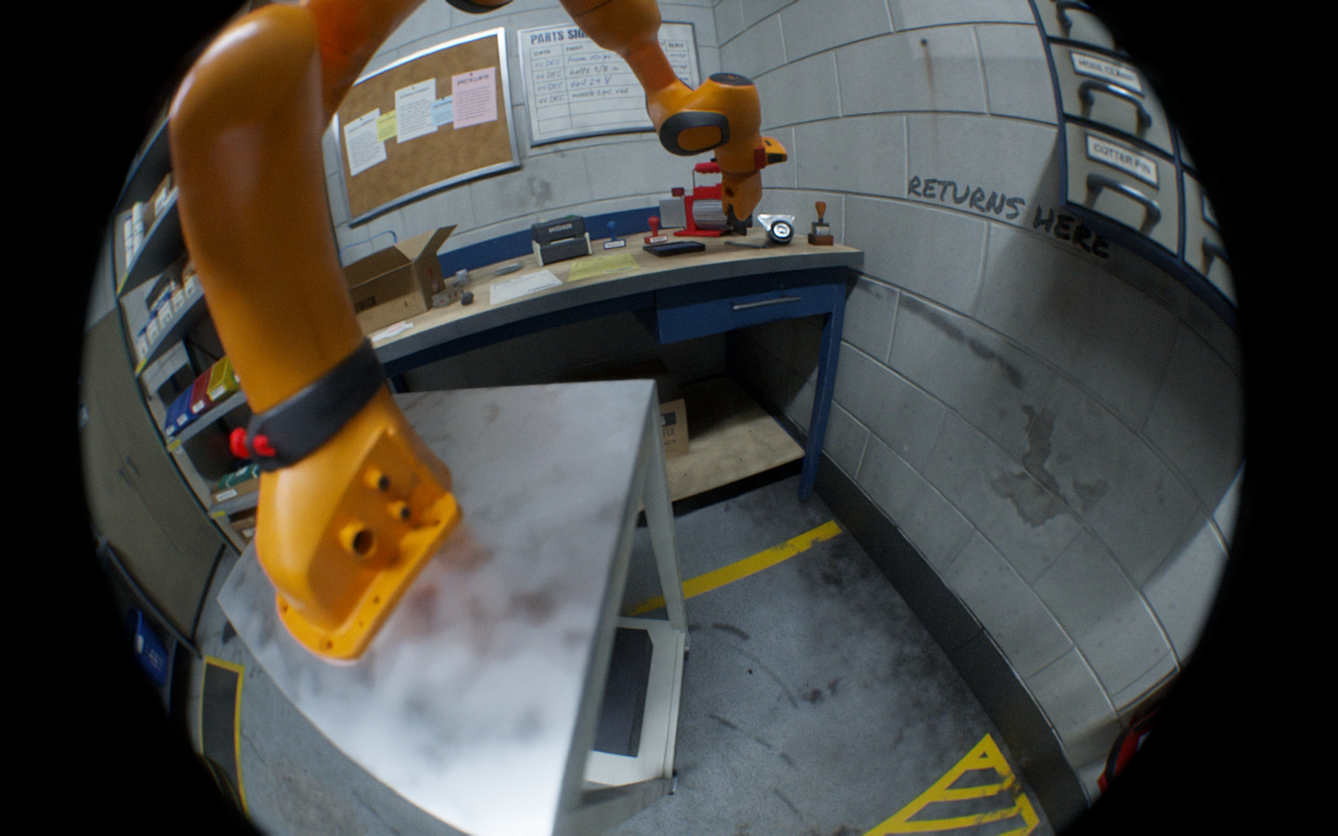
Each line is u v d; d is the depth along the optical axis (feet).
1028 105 0.655
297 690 0.320
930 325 2.052
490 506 0.830
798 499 4.084
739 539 3.751
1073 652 0.811
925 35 0.931
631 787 0.797
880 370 2.681
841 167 2.295
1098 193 0.334
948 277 1.775
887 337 2.506
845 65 1.671
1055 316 1.088
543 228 2.620
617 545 0.734
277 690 1.562
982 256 1.469
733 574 3.392
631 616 3.114
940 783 1.100
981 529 1.839
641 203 3.821
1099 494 0.885
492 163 3.019
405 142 2.500
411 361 1.918
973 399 1.823
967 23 0.605
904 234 2.004
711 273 2.142
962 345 1.823
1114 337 0.722
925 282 1.979
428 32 1.807
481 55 2.239
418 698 0.410
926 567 2.435
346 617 0.490
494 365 4.280
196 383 1.648
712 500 4.272
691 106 1.375
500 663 0.496
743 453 3.868
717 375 5.443
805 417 4.017
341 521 0.526
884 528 2.976
